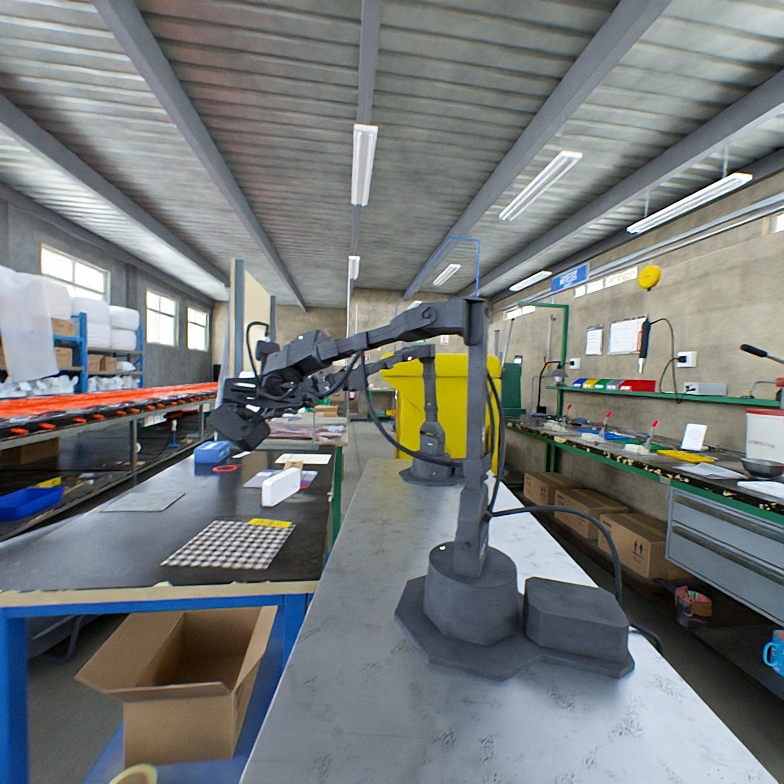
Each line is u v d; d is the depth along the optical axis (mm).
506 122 3648
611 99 3301
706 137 3536
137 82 3305
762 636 1422
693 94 3211
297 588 637
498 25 2647
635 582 1773
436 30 2702
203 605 646
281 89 3326
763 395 1680
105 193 5052
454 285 10287
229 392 673
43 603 583
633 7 2327
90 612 621
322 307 14503
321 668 413
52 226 6313
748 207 4221
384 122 3763
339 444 1911
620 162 4243
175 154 4409
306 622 487
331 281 10344
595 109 3432
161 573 640
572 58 2927
